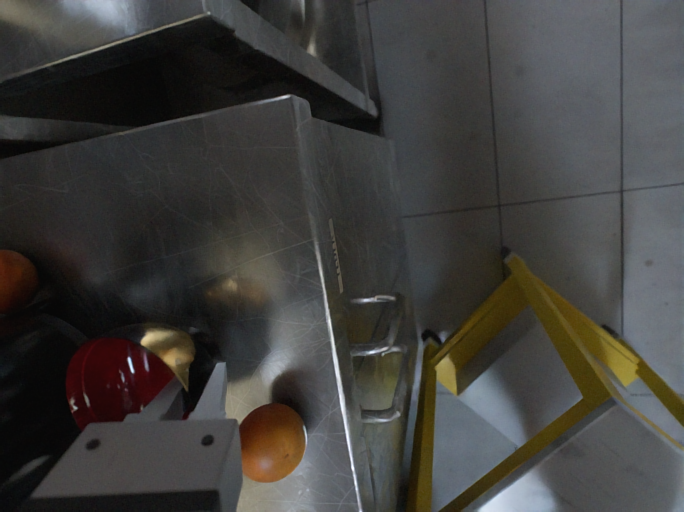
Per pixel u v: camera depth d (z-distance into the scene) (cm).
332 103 74.6
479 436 125.5
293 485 34.7
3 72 31.8
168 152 29.7
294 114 26.7
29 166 33.5
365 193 57.2
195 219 30.6
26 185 34.1
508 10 95.5
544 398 84.1
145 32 27.9
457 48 100.3
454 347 97.2
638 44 90.6
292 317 30.5
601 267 104.2
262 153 27.8
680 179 94.9
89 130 75.7
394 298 54.5
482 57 99.3
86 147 31.5
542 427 85.9
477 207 108.5
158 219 31.4
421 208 112.5
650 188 97.0
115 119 91.0
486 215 108.4
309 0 89.8
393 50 104.3
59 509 15.6
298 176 27.5
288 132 26.9
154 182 30.7
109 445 18.9
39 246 35.5
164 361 25.3
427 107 105.5
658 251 99.8
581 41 93.2
